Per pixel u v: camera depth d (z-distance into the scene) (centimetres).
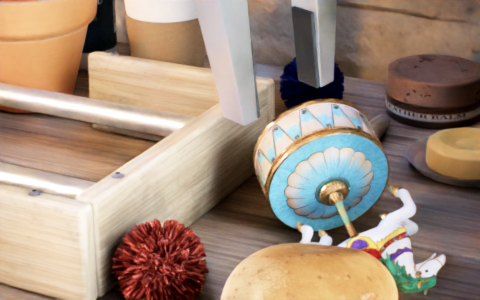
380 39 97.9
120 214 65.6
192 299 64.2
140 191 67.1
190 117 78.3
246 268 57.5
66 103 81.8
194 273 63.2
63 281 64.3
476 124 88.9
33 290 65.7
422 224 73.5
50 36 87.3
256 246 71.0
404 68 90.5
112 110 80.3
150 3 86.9
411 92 87.5
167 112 79.2
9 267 65.8
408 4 95.7
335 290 55.0
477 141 80.9
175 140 70.8
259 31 103.2
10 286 66.7
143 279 62.3
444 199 76.8
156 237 63.5
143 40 88.5
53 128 88.8
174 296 63.0
